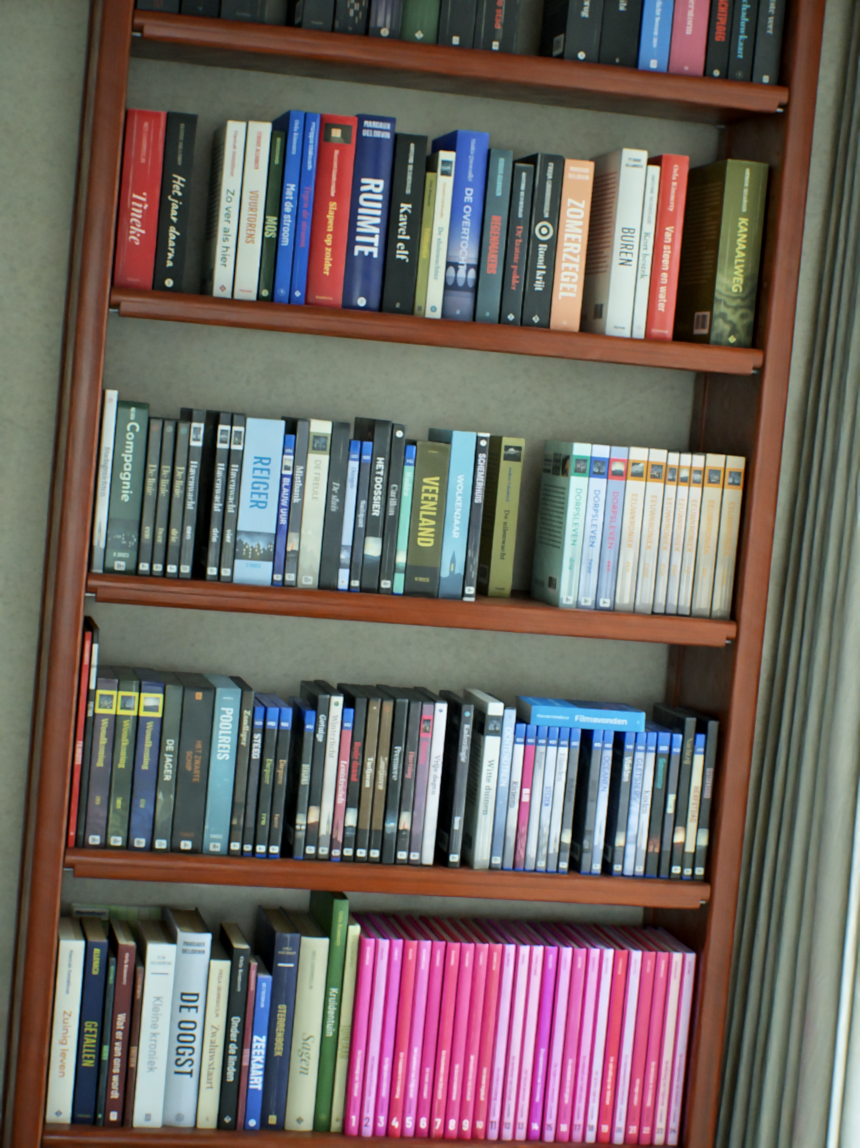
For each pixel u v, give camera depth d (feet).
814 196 10.633
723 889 9.861
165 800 9.471
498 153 9.570
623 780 9.826
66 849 9.372
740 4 9.710
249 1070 9.654
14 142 9.971
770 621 10.745
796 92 9.663
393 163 9.545
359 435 9.831
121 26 9.146
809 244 10.646
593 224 10.022
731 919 9.877
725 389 10.196
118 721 9.422
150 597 9.340
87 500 9.258
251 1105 9.665
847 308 10.175
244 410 10.234
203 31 9.213
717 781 9.886
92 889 10.268
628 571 9.758
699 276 10.012
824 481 10.204
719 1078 9.927
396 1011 9.727
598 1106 9.920
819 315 10.473
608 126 10.436
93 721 9.410
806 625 10.230
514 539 9.963
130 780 9.448
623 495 9.729
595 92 9.551
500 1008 9.803
